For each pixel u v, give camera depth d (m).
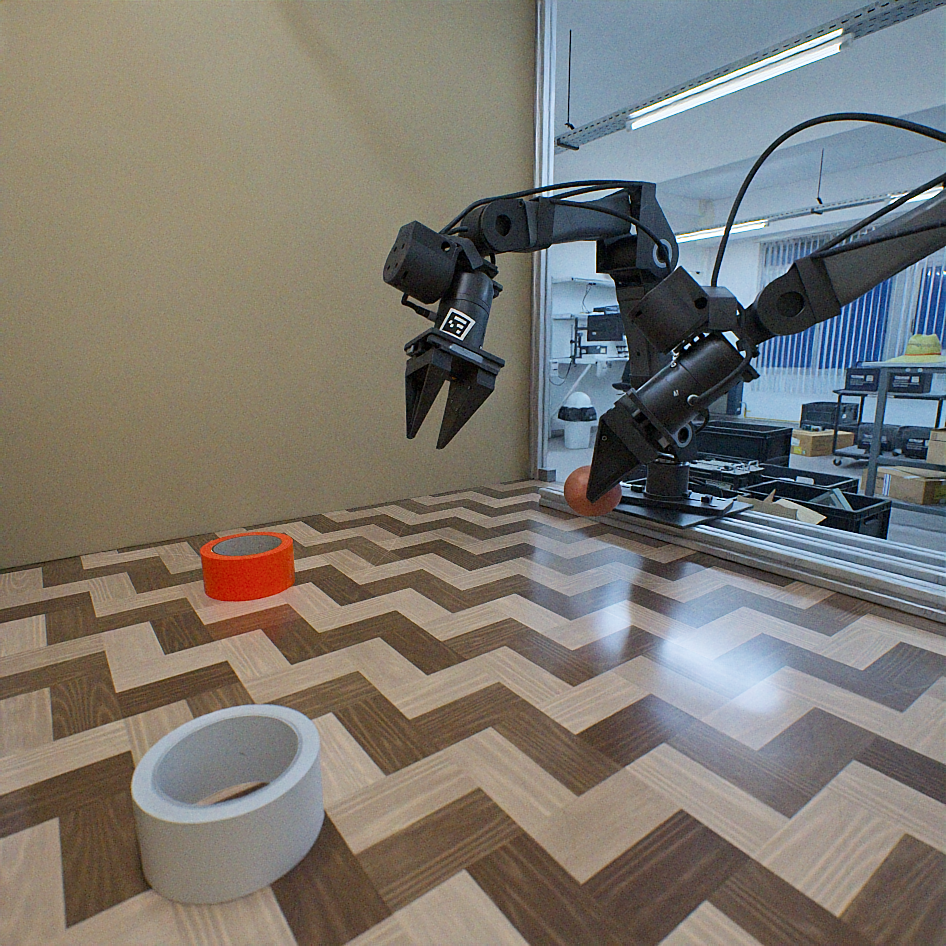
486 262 0.694
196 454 0.896
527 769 0.398
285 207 0.916
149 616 0.634
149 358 0.838
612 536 0.896
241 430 0.929
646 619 0.619
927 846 0.335
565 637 0.581
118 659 0.545
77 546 0.822
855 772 0.394
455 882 0.314
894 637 0.577
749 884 0.312
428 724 0.447
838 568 0.679
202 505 0.912
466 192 1.104
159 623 0.617
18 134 0.718
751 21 3.748
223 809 0.301
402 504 1.091
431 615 0.632
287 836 0.318
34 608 0.656
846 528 2.825
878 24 2.513
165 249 0.829
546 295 1.223
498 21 1.087
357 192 0.980
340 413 1.024
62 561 0.804
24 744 0.427
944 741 0.424
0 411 0.749
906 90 3.702
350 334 1.012
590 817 0.357
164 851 0.299
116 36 0.759
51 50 0.724
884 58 3.774
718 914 0.295
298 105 0.904
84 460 0.811
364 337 1.028
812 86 4.128
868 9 2.460
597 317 6.711
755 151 4.497
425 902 0.303
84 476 0.814
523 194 0.722
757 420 8.396
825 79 4.058
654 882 0.313
